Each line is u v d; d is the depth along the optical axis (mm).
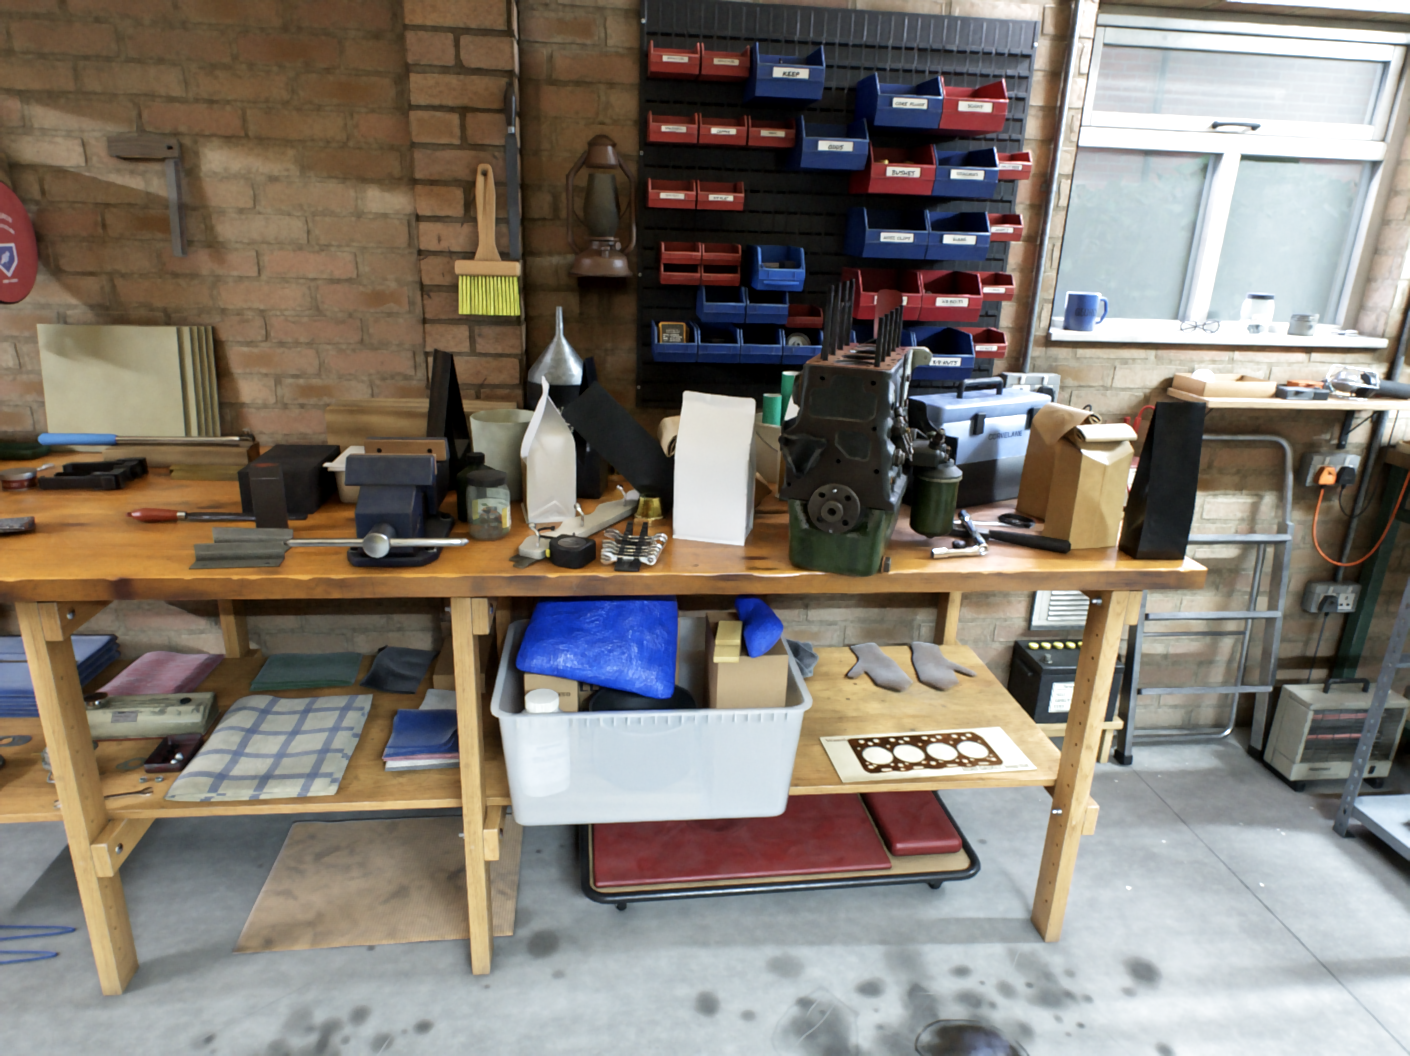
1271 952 1934
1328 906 2075
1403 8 2193
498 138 1971
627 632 1720
